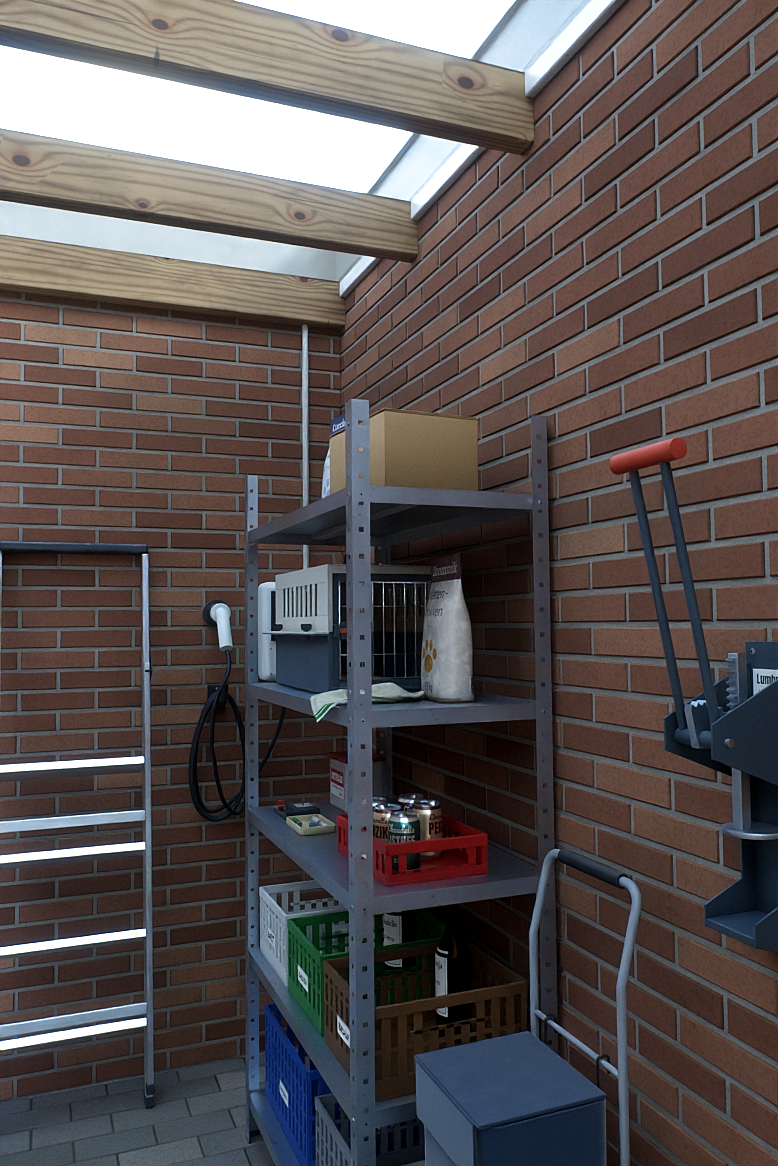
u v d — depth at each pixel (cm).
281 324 303.4
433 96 182.1
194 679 286.9
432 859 187.2
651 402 153.9
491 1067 150.9
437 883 172.4
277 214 233.6
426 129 184.9
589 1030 169.0
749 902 129.1
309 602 211.8
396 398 262.0
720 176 138.9
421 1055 155.5
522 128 189.7
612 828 163.6
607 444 165.4
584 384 172.6
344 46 175.4
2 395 269.9
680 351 146.8
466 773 218.0
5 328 271.1
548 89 185.6
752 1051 131.5
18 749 267.2
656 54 153.2
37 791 268.2
